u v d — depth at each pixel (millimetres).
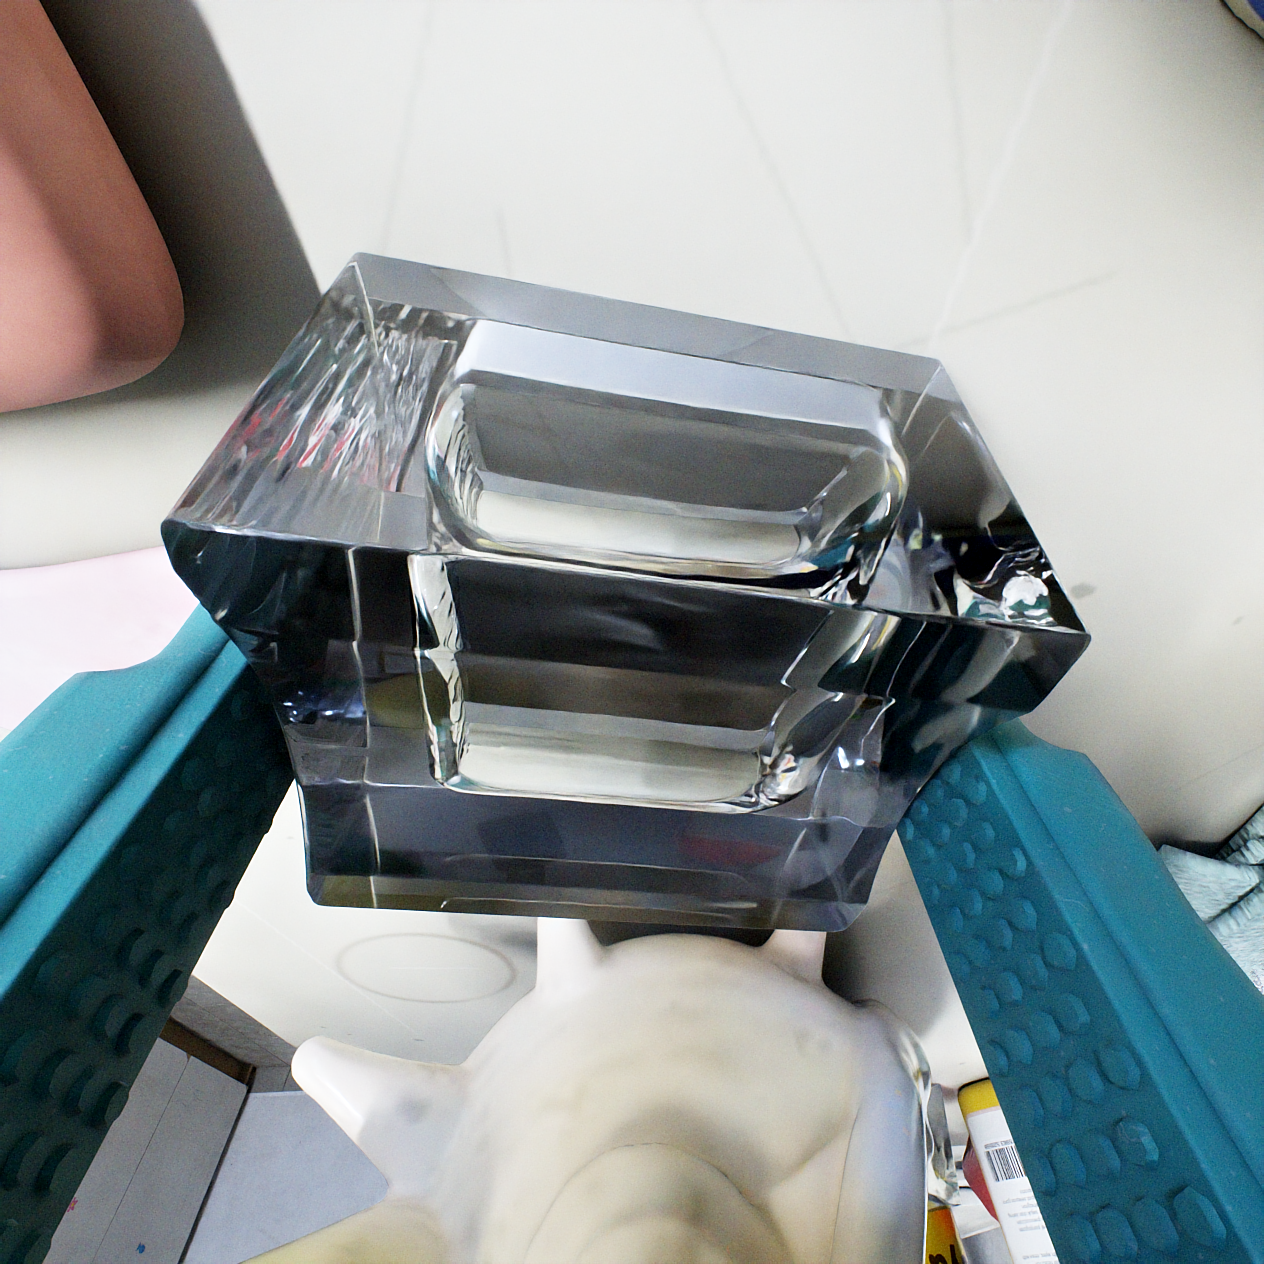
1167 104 66
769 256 75
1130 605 113
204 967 209
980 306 79
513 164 68
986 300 78
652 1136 122
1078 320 80
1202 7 61
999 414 88
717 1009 144
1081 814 59
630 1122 126
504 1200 123
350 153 67
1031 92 65
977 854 64
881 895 186
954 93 65
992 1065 58
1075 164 69
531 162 68
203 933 57
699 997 148
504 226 72
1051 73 64
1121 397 87
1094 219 73
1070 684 126
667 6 60
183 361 81
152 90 63
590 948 164
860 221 72
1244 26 62
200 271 74
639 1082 132
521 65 63
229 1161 2564
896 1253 95
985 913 62
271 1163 2552
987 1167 309
